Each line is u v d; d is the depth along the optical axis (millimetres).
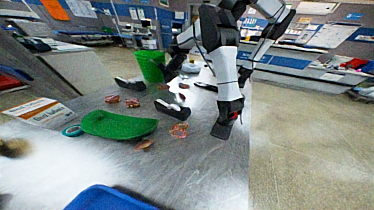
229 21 266
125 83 564
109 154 291
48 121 320
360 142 1461
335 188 964
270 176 995
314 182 988
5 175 234
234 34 268
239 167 296
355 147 1380
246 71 678
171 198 229
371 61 3364
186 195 235
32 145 292
